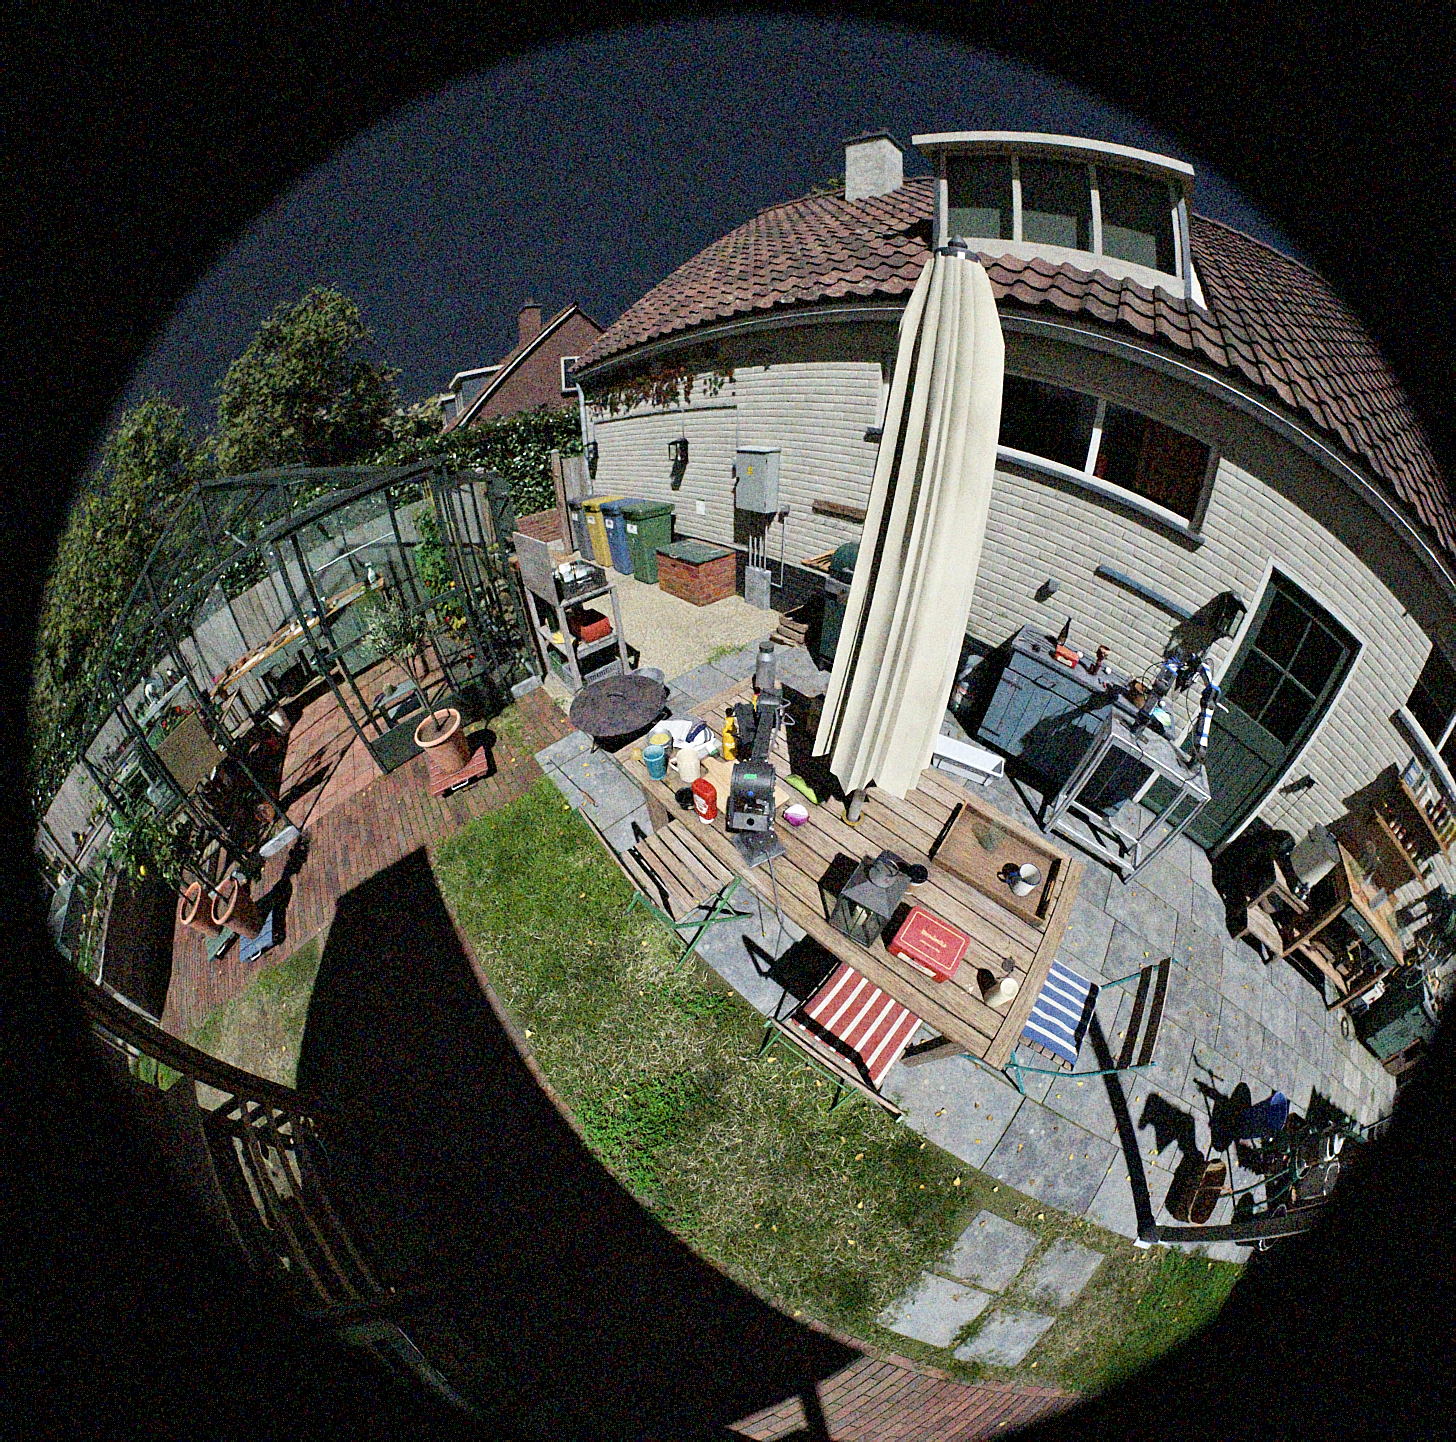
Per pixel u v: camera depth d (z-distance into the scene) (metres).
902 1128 1.124
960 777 2.568
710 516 4.192
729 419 3.297
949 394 0.503
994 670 2.888
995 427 0.570
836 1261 0.688
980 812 1.376
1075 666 2.057
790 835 1.345
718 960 1.702
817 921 1.122
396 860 1.875
